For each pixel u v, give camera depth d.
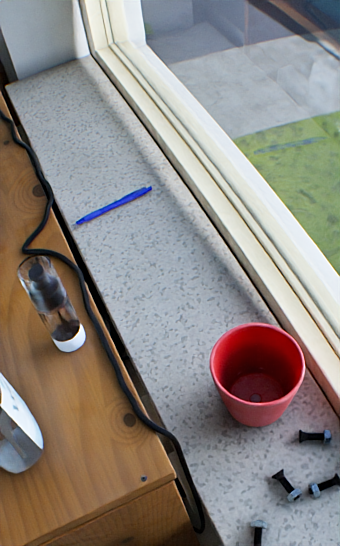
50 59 0.936
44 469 0.488
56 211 0.878
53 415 0.505
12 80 1.176
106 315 0.960
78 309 0.543
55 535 0.483
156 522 0.593
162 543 0.688
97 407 0.507
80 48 0.945
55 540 0.489
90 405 0.508
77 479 0.485
